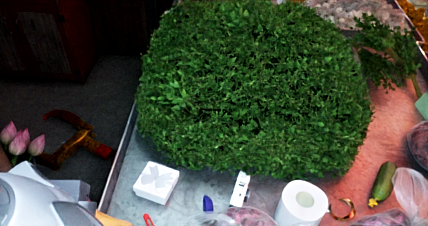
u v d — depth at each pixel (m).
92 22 2.745
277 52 0.993
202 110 0.971
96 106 2.487
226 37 1.049
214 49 1.015
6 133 1.203
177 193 0.929
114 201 0.897
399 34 1.454
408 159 1.079
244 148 0.936
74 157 2.149
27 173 0.480
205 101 0.992
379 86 1.340
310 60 0.983
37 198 0.359
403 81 1.376
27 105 2.472
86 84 2.660
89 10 2.675
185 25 1.239
